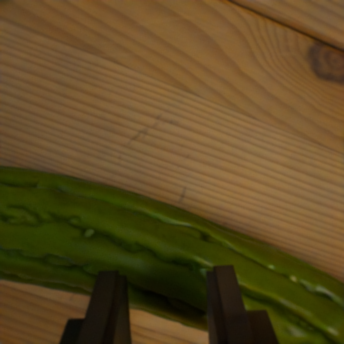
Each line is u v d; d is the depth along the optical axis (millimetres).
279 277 166
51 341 194
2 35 168
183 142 182
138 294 154
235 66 179
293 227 195
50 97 174
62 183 155
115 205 157
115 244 150
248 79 180
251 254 166
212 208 189
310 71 182
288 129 186
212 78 179
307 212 194
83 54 172
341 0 178
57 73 172
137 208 158
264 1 175
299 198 192
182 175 185
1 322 190
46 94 174
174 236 156
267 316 127
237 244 167
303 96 184
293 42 179
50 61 171
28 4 167
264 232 194
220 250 160
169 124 180
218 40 176
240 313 113
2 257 146
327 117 186
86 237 148
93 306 119
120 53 173
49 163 179
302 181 191
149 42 174
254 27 176
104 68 174
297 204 193
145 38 173
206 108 181
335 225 196
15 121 174
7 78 171
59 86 173
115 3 170
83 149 179
